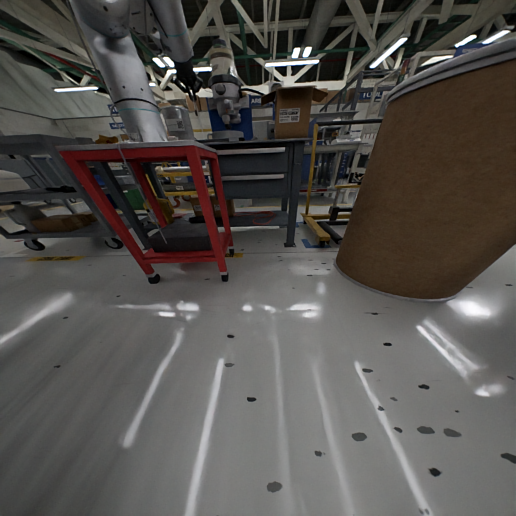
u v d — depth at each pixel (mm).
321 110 5278
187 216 1539
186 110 1071
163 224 1031
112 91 517
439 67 404
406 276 687
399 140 527
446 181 478
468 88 386
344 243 900
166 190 2604
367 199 688
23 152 1189
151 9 520
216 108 1010
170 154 527
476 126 402
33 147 989
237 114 986
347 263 881
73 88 4662
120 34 463
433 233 559
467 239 535
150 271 867
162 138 615
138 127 568
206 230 875
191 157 532
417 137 484
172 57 646
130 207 1135
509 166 410
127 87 508
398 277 705
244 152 865
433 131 454
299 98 745
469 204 480
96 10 393
